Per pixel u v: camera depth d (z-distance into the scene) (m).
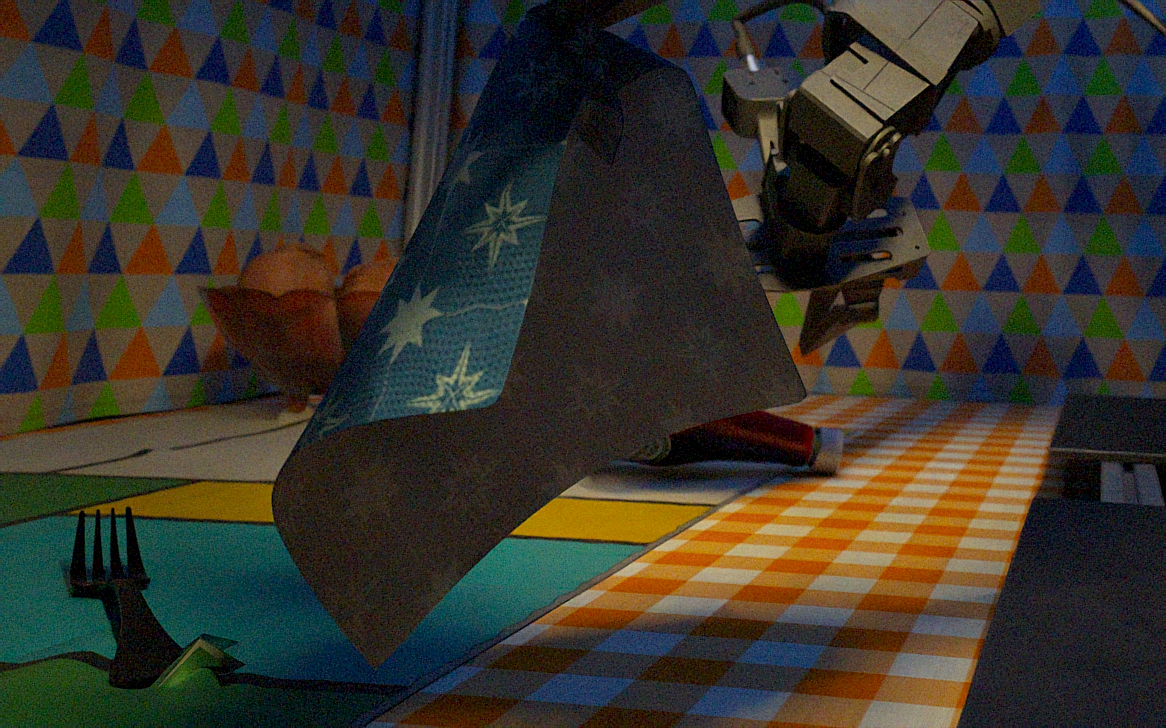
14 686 0.391
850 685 0.413
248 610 0.488
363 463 0.354
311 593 0.513
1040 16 1.447
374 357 0.304
